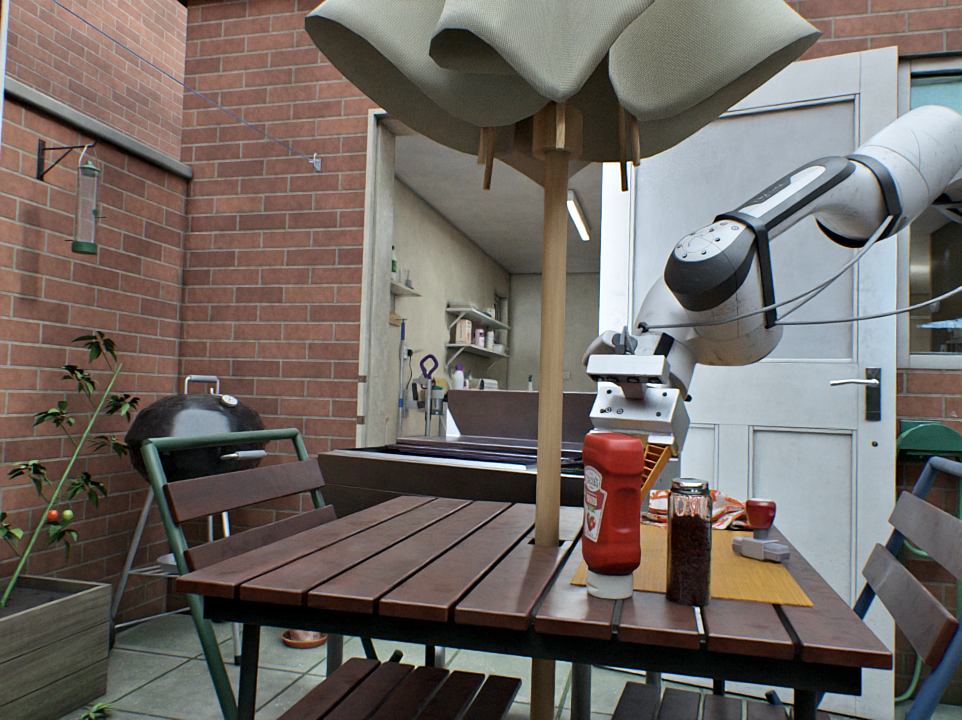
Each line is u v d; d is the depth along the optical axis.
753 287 0.804
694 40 0.960
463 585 0.775
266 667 2.405
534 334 8.496
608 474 0.724
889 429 2.137
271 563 0.847
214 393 2.958
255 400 2.911
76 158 2.466
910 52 2.390
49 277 2.367
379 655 2.543
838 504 2.197
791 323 0.824
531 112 0.967
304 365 2.867
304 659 2.484
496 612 0.685
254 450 2.540
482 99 0.992
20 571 2.280
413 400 5.336
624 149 1.098
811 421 2.231
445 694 1.114
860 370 2.179
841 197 0.823
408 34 0.950
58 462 2.416
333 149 2.883
